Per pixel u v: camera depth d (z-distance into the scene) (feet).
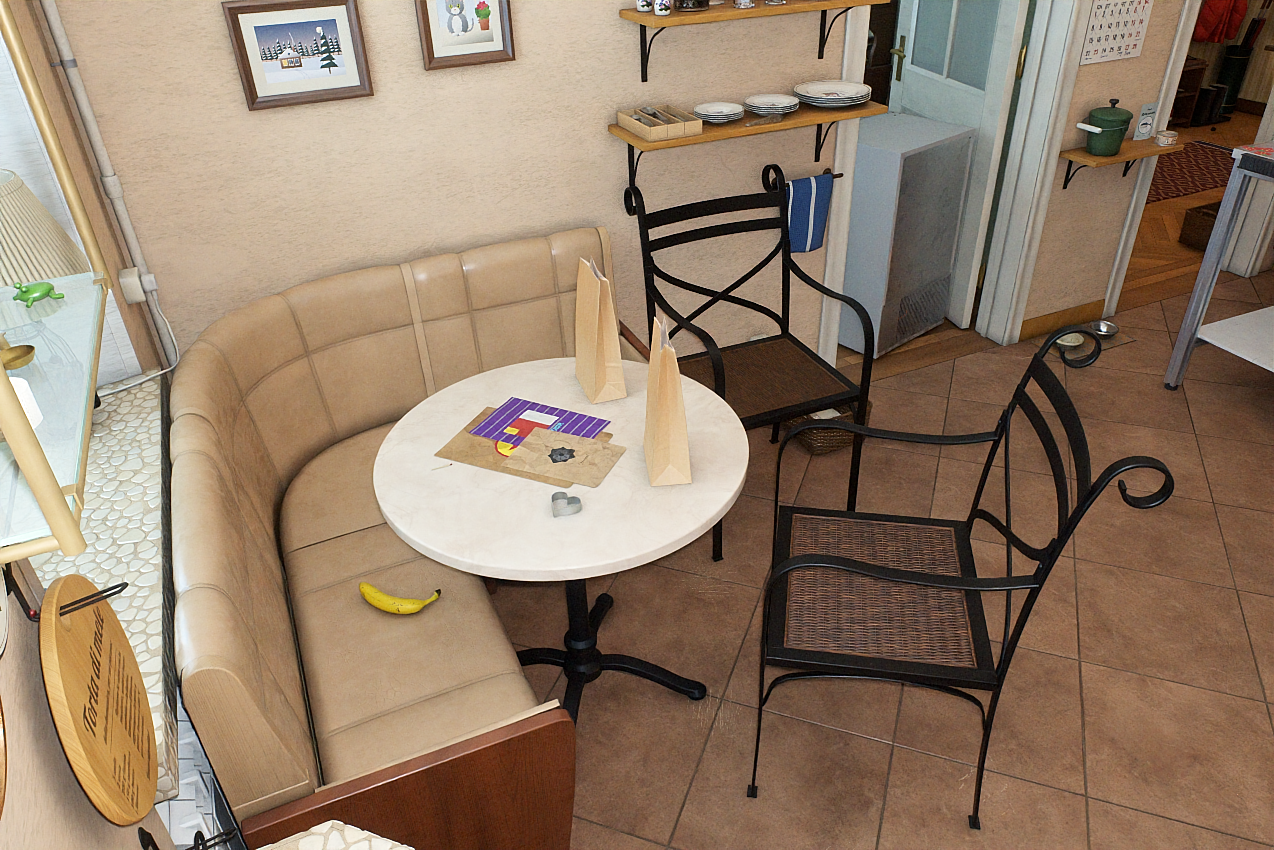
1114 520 9.179
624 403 6.721
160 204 7.233
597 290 6.291
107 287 2.345
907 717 7.188
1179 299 13.483
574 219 8.822
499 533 5.473
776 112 8.429
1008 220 11.712
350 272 7.931
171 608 4.731
